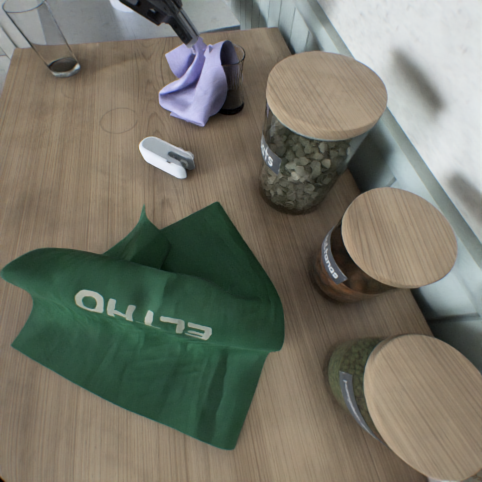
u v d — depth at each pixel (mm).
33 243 326
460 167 246
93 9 648
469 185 241
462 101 233
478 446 158
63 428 244
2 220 339
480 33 210
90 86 463
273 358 275
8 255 318
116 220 344
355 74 238
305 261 326
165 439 242
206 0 688
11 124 415
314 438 246
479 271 231
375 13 315
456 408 166
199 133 419
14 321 284
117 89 462
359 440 246
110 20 630
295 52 539
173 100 440
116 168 383
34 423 245
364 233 198
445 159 259
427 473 152
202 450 239
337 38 388
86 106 440
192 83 465
